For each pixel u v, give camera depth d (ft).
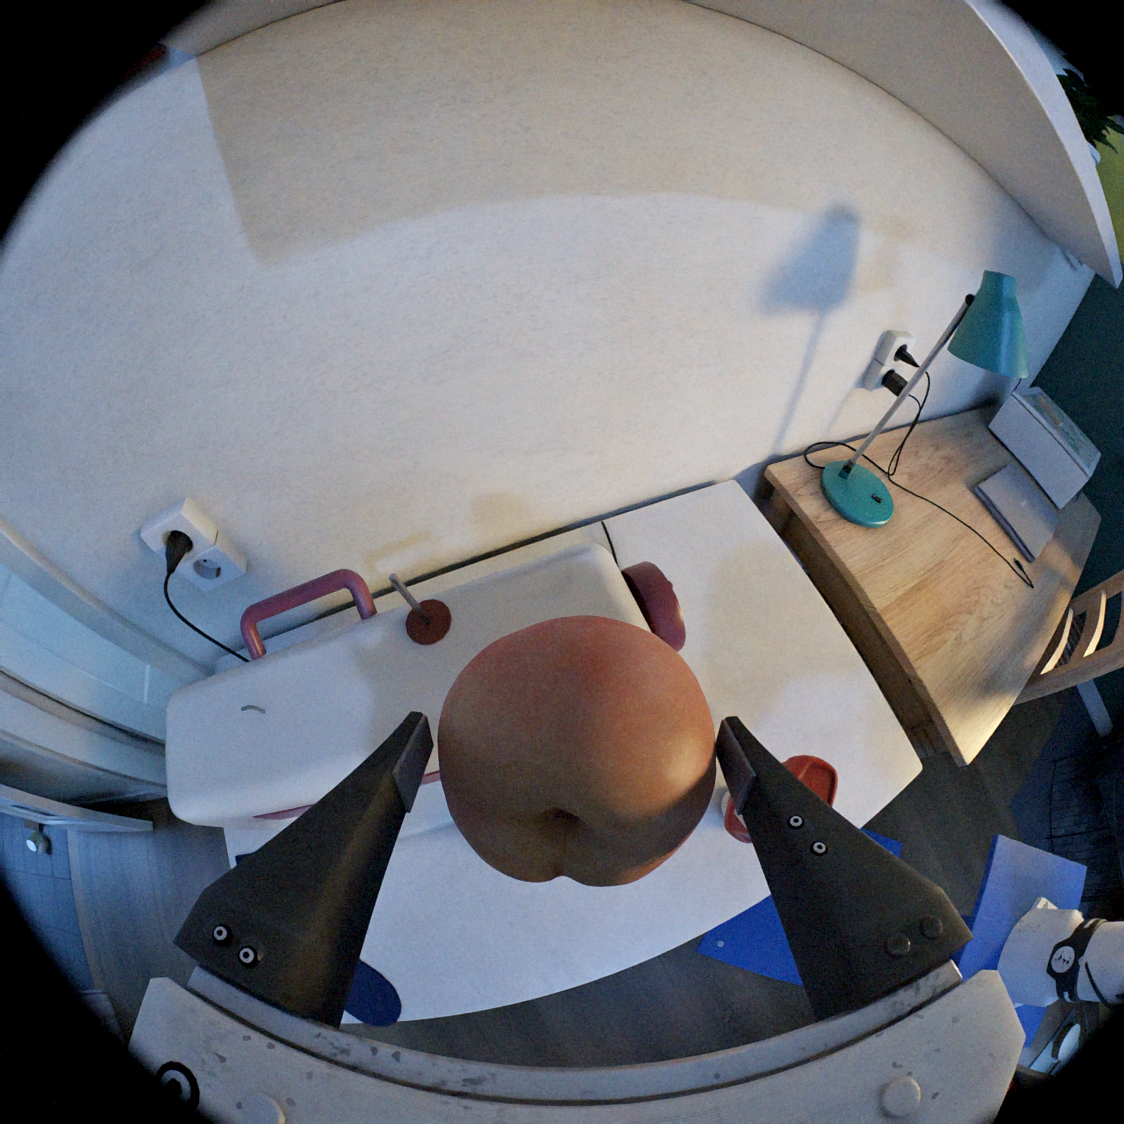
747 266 1.164
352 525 1.396
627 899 1.090
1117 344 1.890
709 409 1.729
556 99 0.561
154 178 0.240
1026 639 1.573
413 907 1.013
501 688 0.278
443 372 1.102
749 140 0.753
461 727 0.270
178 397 0.675
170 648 1.279
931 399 2.541
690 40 0.459
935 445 2.503
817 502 2.061
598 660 0.284
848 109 0.650
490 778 0.245
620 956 0.965
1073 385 2.825
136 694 2.435
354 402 1.031
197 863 2.257
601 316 1.165
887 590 1.756
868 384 1.970
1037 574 1.841
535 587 0.731
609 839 0.237
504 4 0.305
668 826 0.237
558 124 0.622
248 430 0.893
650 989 2.271
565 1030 2.001
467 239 0.807
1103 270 0.814
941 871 2.596
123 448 0.634
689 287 1.176
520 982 0.890
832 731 1.418
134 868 1.841
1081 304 2.172
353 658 0.636
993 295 0.879
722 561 1.866
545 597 0.721
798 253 1.161
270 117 0.317
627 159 0.752
